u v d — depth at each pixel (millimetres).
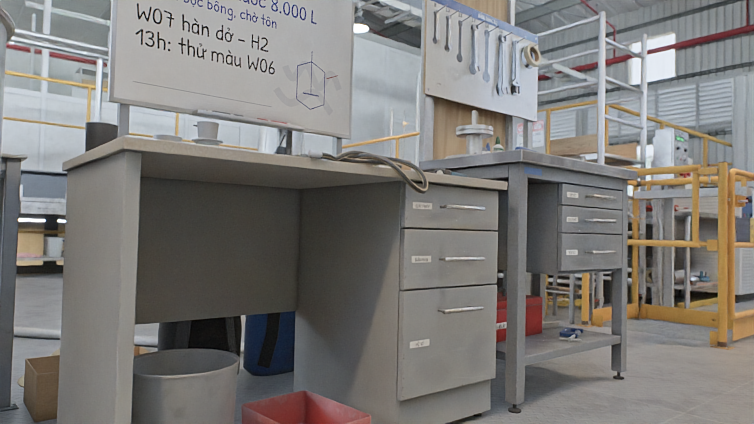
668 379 2241
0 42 1204
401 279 1487
